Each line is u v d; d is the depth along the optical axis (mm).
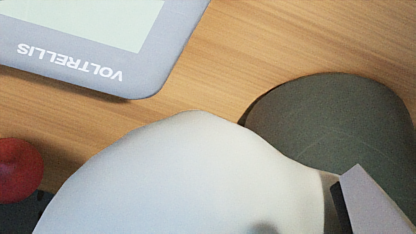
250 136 121
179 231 111
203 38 282
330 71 294
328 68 293
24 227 357
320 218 123
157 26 252
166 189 115
